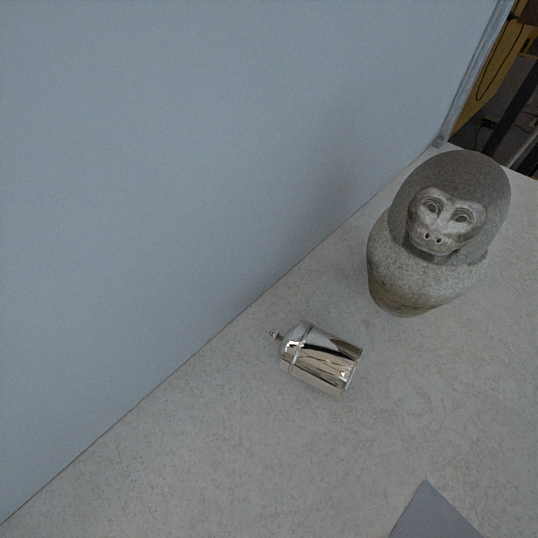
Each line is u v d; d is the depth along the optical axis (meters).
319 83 0.490
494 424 0.632
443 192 0.481
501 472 0.590
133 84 0.301
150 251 0.448
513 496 0.571
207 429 0.658
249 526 0.568
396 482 0.590
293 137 0.525
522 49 2.790
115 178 0.344
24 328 0.376
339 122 0.597
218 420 0.667
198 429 0.659
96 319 0.451
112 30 0.265
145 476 0.620
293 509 0.578
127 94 0.302
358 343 0.739
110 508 0.596
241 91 0.394
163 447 0.645
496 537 0.543
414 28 0.588
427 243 0.500
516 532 0.545
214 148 0.419
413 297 0.614
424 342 0.730
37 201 0.302
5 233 0.299
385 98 0.669
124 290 0.457
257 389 0.696
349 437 0.635
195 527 0.572
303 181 0.633
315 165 0.629
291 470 0.610
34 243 0.324
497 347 0.714
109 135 0.313
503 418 0.637
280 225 0.674
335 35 0.453
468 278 0.567
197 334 0.700
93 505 0.600
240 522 0.572
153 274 0.481
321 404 0.672
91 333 0.461
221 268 0.609
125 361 0.564
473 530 0.548
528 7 0.921
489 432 0.625
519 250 0.850
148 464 0.630
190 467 0.623
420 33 0.614
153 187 0.387
